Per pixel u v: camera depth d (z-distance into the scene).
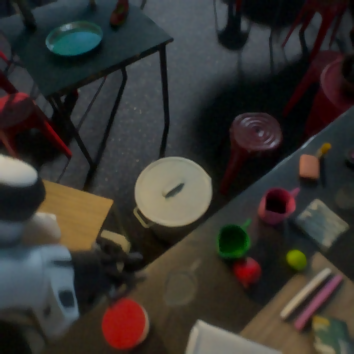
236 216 0.899
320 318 0.676
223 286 0.792
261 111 2.181
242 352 0.654
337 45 2.583
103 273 0.489
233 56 2.526
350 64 1.378
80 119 2.174
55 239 0.988
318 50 2.377
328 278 0.777
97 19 1.588
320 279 0.761
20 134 2.109
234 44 2.615
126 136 2.080
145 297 0.781
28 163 1.973
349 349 0.640
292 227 0.876
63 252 0.431
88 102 2.266
